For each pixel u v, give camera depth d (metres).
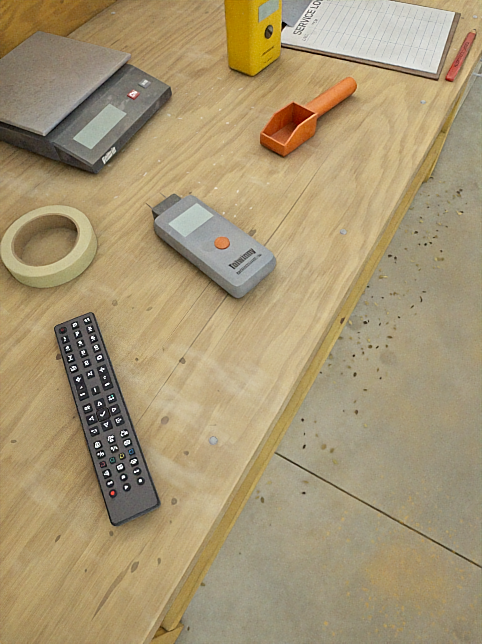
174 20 0.848
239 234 0.538
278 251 0.562
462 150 1.945
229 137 0.671
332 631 1.107
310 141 0.661
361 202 0.598
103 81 0.667
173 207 0.565
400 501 1.254
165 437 0.452
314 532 1.224
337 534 1.219
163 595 0.383
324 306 0.520
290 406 1.153
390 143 0.653
